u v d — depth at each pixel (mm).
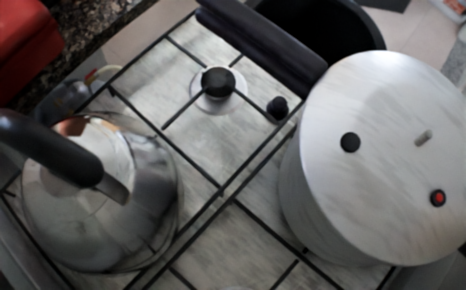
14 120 218
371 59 330
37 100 457
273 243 453
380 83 311
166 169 367
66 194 288
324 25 1255
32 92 439
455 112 306
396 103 302
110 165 305
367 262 324
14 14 371
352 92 308
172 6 1612
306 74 319
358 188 276
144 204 328
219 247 448
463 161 286
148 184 334
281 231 459
